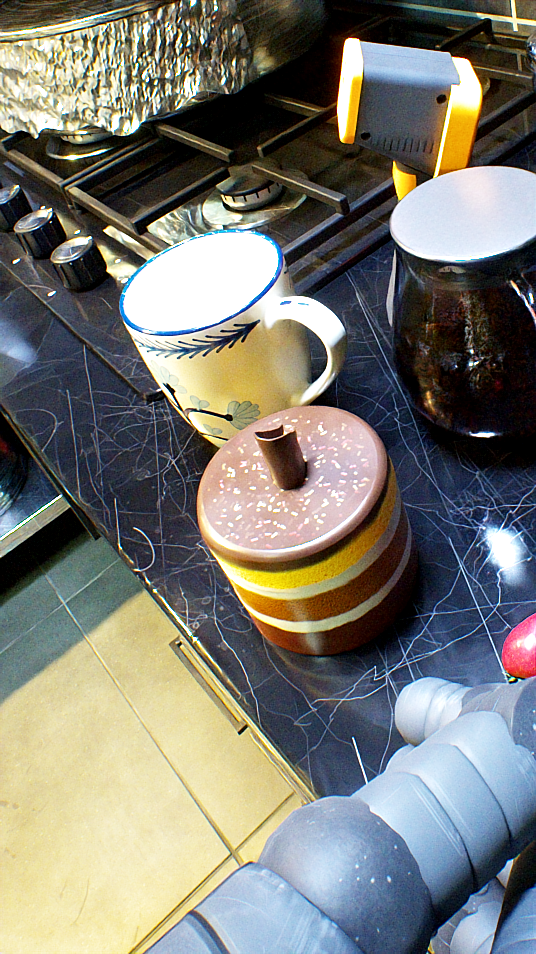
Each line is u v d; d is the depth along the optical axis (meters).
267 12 0.753
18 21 0.731
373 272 0.571
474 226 0.364
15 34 0.703
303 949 0.079
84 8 0.709
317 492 0.327
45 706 1.331
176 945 0.080
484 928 0.144
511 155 0.660
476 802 0.098
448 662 0.337
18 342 0.600
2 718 1.329
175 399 0.419
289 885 0.085
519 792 0.100
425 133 0.417
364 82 0.397
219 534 0.320
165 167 0.767
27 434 0.515
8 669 1.402
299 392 0.431
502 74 0.680
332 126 0.758
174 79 0.730
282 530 0.315
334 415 0.360
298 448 0.329
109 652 1.389
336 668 0.346
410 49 0.424
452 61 0.419
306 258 0.589
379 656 0.346
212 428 0.427
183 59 0.722
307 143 0.741
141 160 0.751
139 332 0.389
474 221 0.367
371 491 0.321
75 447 0.494
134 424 0.499
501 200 0.376
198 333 0.379
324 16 0.838
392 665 0.342
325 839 0.090
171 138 0.763
